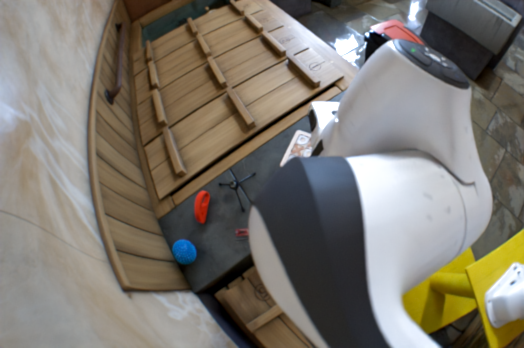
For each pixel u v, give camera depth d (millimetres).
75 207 120
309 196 83
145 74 781
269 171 653
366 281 68
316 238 71
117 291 109
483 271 454
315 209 78
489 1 1670
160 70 809
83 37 313
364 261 72
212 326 320
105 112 421
